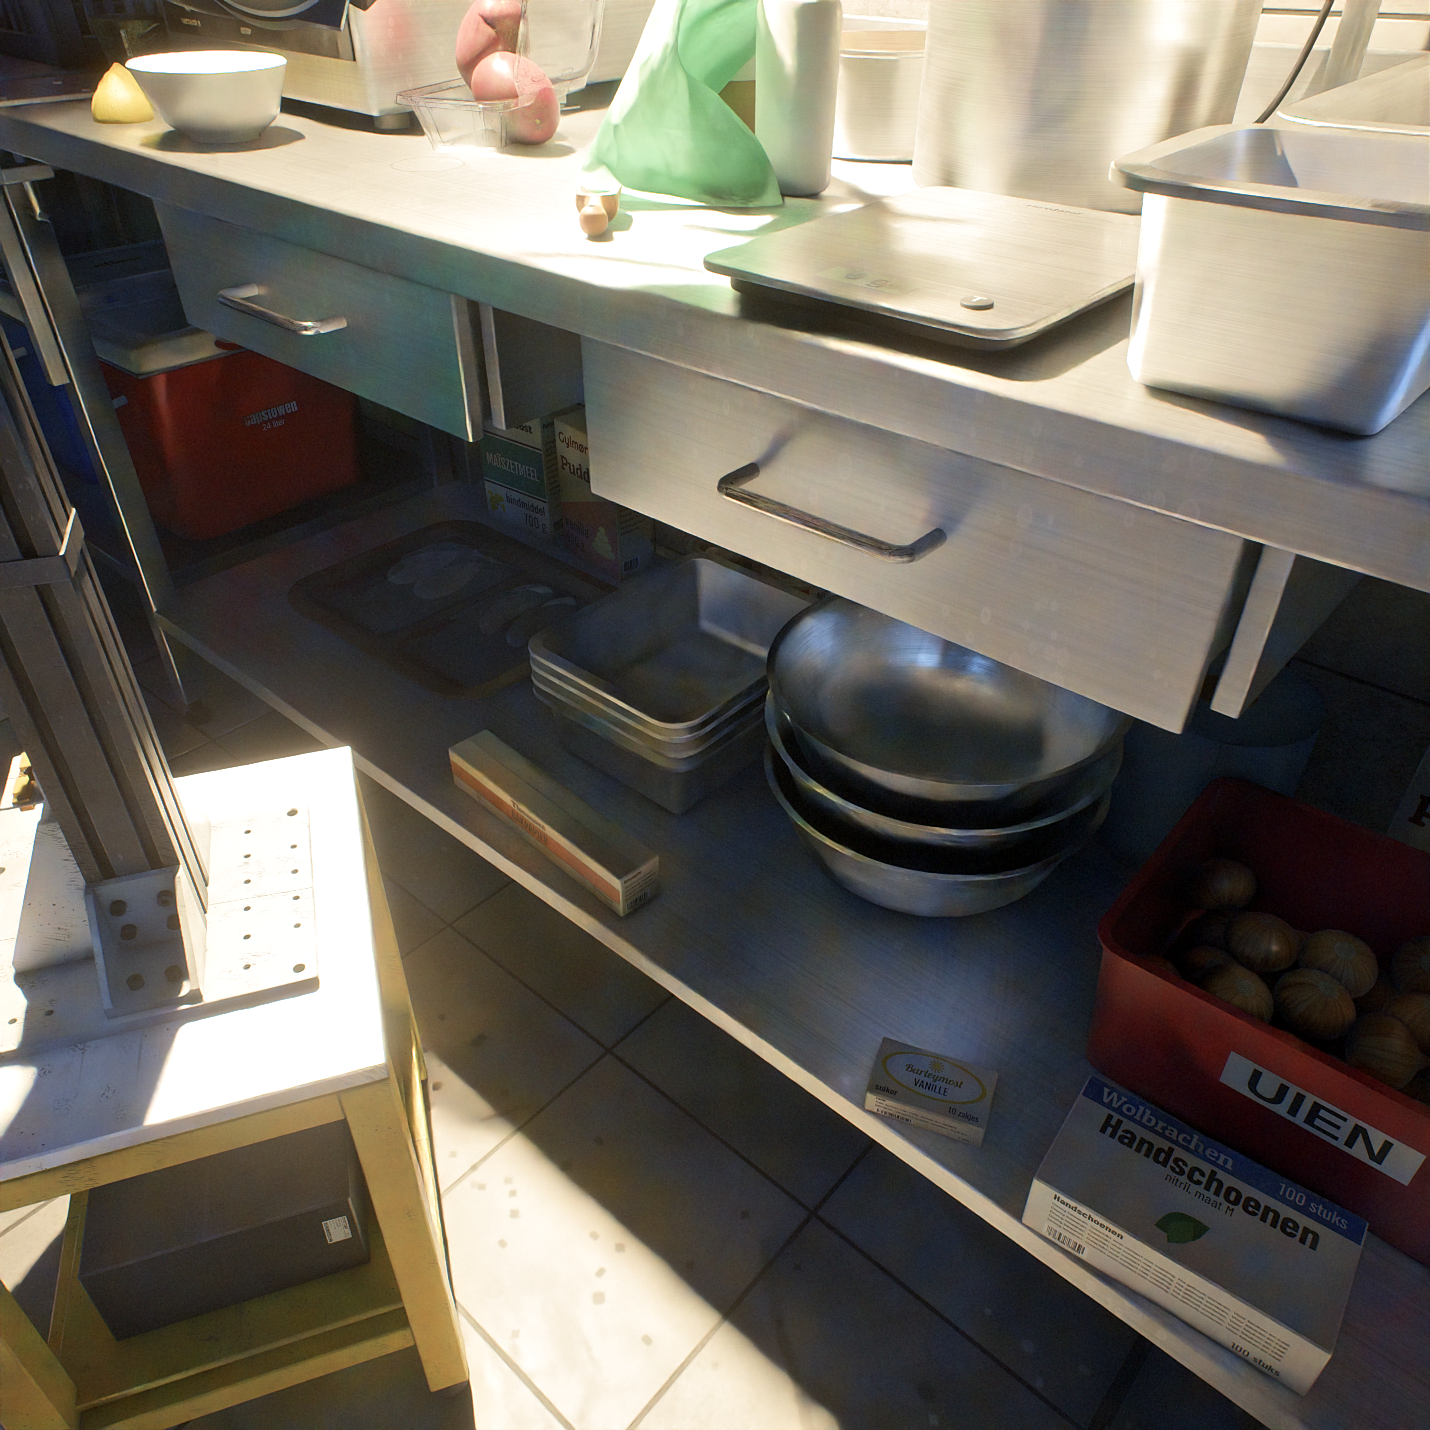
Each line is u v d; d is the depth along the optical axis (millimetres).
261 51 1190
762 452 718
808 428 684
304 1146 954
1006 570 635
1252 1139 956
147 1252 883
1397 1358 851
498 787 1293
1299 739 1124
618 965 1436
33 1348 837
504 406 915
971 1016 1099
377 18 1081
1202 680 594
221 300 1018
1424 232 451
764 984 1130
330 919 859
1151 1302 881
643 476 805
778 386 666
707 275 735
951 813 1033
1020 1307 1095
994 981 1133
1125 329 643
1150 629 592
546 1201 1181
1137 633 598
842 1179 1203
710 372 697
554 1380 1043
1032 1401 1030
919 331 618
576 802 1268
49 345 1382
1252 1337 830
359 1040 770
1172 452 527
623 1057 1324
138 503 1629
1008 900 1127
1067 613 621
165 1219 904
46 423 2102
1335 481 487
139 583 1698
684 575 1507
